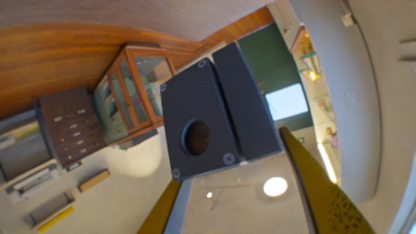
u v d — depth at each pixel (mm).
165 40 1560
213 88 67
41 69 693
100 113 1759
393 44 242
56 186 1092
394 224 253
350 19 438
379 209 453
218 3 176
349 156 605
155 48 1465
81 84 1420
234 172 2874
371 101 484
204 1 161
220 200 2170
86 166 1554
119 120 1487
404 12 120
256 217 1546
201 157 62
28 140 912
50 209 897
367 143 536
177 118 73
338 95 571
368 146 536
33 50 482
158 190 2450
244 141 55
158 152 2740
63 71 956
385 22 233
